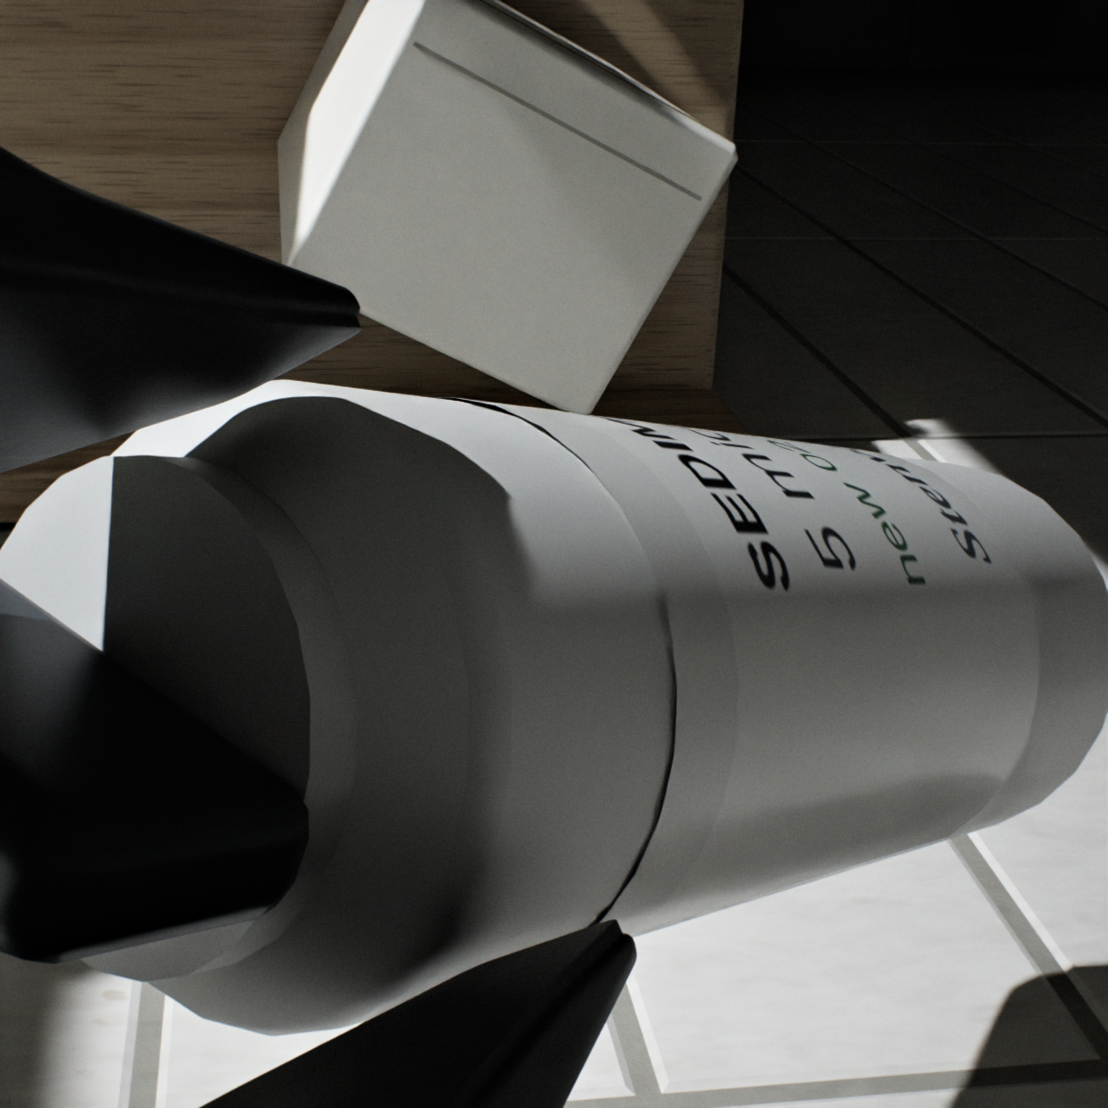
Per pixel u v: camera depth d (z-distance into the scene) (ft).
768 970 0.828
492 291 1.014
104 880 0.277
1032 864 0.924
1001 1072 0.767
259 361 0.341
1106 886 0.907
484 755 0.336
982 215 2.646
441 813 0.336
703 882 0.432
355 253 0.992
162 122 1.384
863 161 3.083
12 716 0.304
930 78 4.188
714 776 0.406
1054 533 0.626
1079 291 2.200
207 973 0.361
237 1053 0.757
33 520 0.376
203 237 0.302
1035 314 2.069
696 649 0.397
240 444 0.361
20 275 0.252
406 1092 0.279
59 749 0.297
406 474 0.350
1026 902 0.890
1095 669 0.618
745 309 2.039
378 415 0.366
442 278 1.006
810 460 0.519
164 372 0.318
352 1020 0.364
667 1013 0.794
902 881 0.905
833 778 0.459
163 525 0.348
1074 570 0.620
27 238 0.254
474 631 0.338
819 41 4.309
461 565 0.341
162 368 0.315
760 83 4.105
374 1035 0.329
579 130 0.982
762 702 0.419
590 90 0.974
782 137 3.315
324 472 0.350
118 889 0.280
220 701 0.337
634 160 0.994
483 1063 0.277
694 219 1.015
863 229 2.511
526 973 0.327
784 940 0.851
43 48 1.346
